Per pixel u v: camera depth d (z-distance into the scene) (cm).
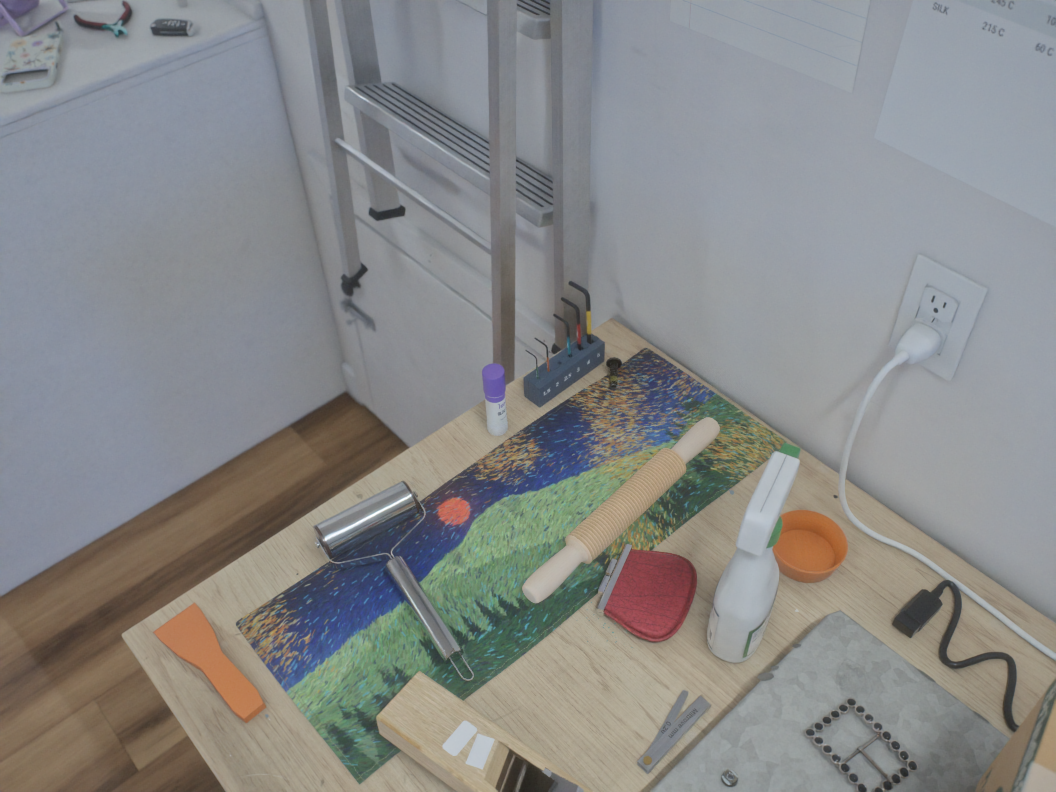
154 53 160.9
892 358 98.6
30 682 184.7
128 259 176.2
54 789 170.5
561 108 108.3
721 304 114.6
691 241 113.0
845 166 91.1
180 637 99.1
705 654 96.3
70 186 161.7
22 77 156.8
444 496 110.6
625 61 106.4
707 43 96.3
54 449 187.6
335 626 99.6
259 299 201.4
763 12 89.3
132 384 191.6
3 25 169.5
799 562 102.9
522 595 101.4
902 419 101.7
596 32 107.6
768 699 88.3
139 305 182.9
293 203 194.1
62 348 177.0
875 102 85.2
